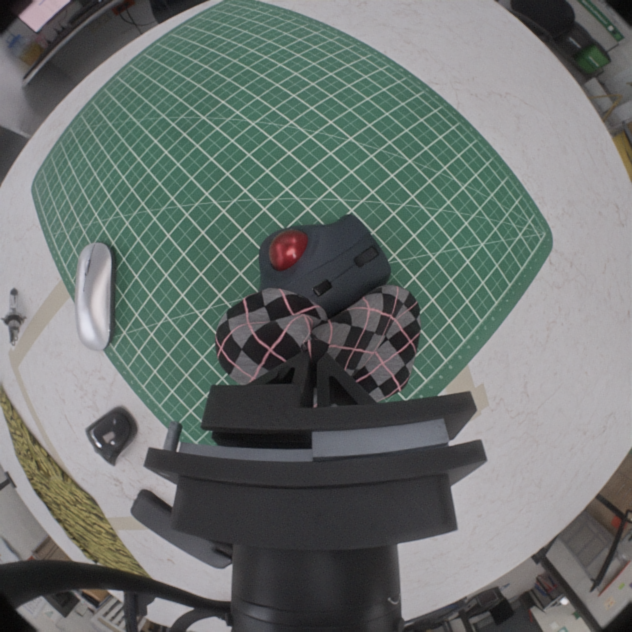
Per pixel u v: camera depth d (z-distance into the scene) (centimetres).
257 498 5.9
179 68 18.6
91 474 23.1
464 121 19.8
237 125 19.7
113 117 18.9
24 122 28.4
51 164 18.9
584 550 75.1
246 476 6.0
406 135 20.0
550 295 21.8
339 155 20.2
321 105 19.7
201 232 20.6
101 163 19.5
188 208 20.4
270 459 7.1
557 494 25.0
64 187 19.5
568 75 18.0
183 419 22.0
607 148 19.7
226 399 8.0
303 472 6.1
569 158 20.2
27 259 20.3
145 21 49.2
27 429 22.2
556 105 19.3
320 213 20.6
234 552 5.6
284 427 7.2
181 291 21.0
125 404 22.1
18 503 90.3
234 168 20.1
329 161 20.2
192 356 21.5
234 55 18.7
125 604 18.3
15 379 21.8
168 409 21.9
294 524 5.3
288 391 8.1
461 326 21.6
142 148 19.6
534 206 20.7
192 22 17.4
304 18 18.1
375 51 18.9
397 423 7.0
